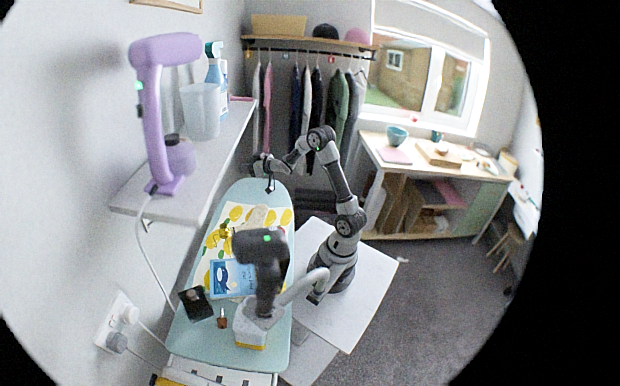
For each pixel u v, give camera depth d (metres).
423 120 1.801
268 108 1.349
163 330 0.593
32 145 0.211
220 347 0.500
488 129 1.513
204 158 0.532
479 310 0.983
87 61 0.290
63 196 0.275
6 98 0.153
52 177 0.252
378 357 0.985
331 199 2.260
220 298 0.631
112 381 0.296
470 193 1.405
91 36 0.281
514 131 1.394
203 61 0.832
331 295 0.687
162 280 0.616
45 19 0.176
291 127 1.468
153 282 0.561
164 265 0.633
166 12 0.499
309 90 1.270
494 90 1.291
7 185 0.169
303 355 1.080
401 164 1.330
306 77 1.288
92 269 0.332
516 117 1.307
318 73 1.301
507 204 1.501
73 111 0.283
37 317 0.179
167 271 0.652
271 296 0.310
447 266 1.483
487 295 1.061
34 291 0.190
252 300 0.384
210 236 0.862
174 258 0.706
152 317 0.536
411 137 1.736
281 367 0.449
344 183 0.599
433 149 1.432
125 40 0.374
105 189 0.381
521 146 1.277
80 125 0.303
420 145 1.482
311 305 0.661
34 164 0.217
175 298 0.703
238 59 1.451
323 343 1.137
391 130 1.613
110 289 0.377
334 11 1.365
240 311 0.450
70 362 0.207
